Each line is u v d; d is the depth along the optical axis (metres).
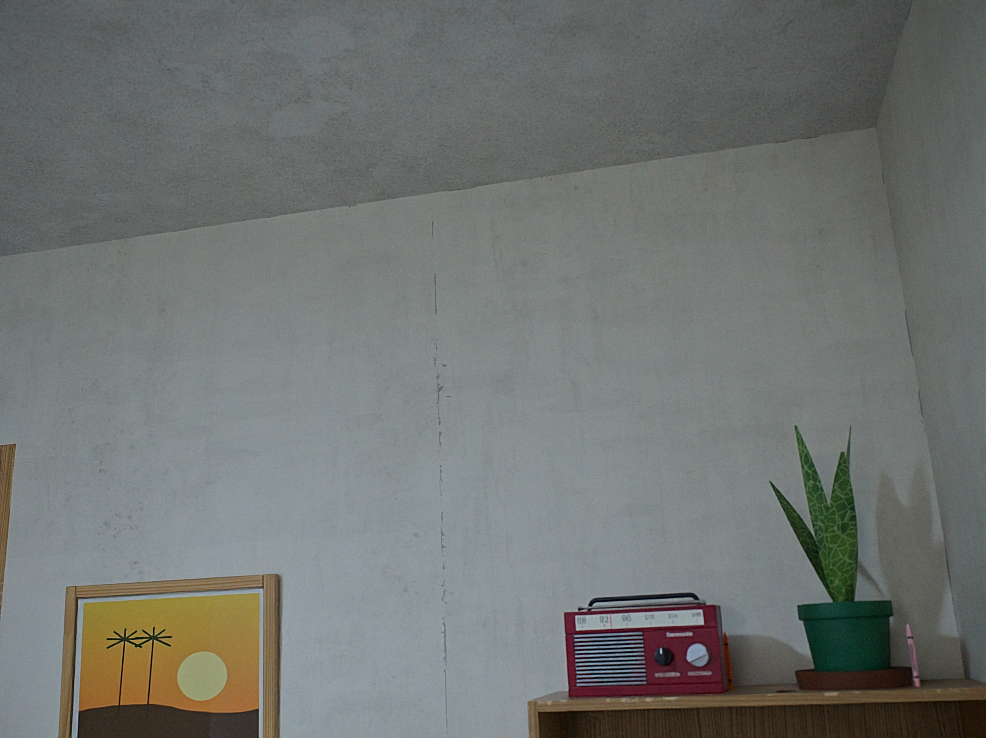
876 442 1.710
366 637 1.837
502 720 1.741
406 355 1.964
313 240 2.083
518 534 1.818
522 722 1.732
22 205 2.020
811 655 1.510
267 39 1.508
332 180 1.970
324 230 2.082
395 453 1.917
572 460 1.830
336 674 1.833
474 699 1.761
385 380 1.961
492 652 1.775
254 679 1.857
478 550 1.829
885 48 1.602
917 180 1.564
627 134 1.840
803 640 1.657
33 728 1.950
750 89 1.706
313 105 1.697
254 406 2.016
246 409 2.018
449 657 1.791
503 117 1.762
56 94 1.630
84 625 1.965
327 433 1.962
